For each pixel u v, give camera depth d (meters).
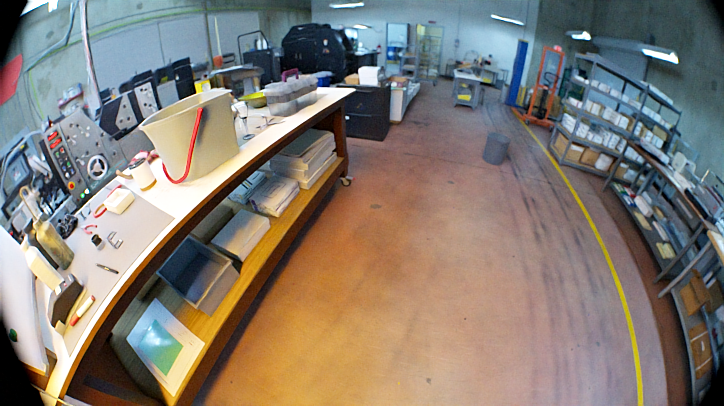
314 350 1.013
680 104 1.518
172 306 0.771
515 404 0.682
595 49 4.723
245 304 0.942
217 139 0.703
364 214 1.896
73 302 0.184
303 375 0.891
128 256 0.376
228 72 2.708
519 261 1.470
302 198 1.497
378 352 1.021
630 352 0.615
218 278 0.824
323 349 1.022
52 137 0.392
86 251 0.335
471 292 1.303
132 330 0.581
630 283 1.072
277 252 1.196
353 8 7.519
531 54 6.525
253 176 1.521
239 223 1.185
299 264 1.475
